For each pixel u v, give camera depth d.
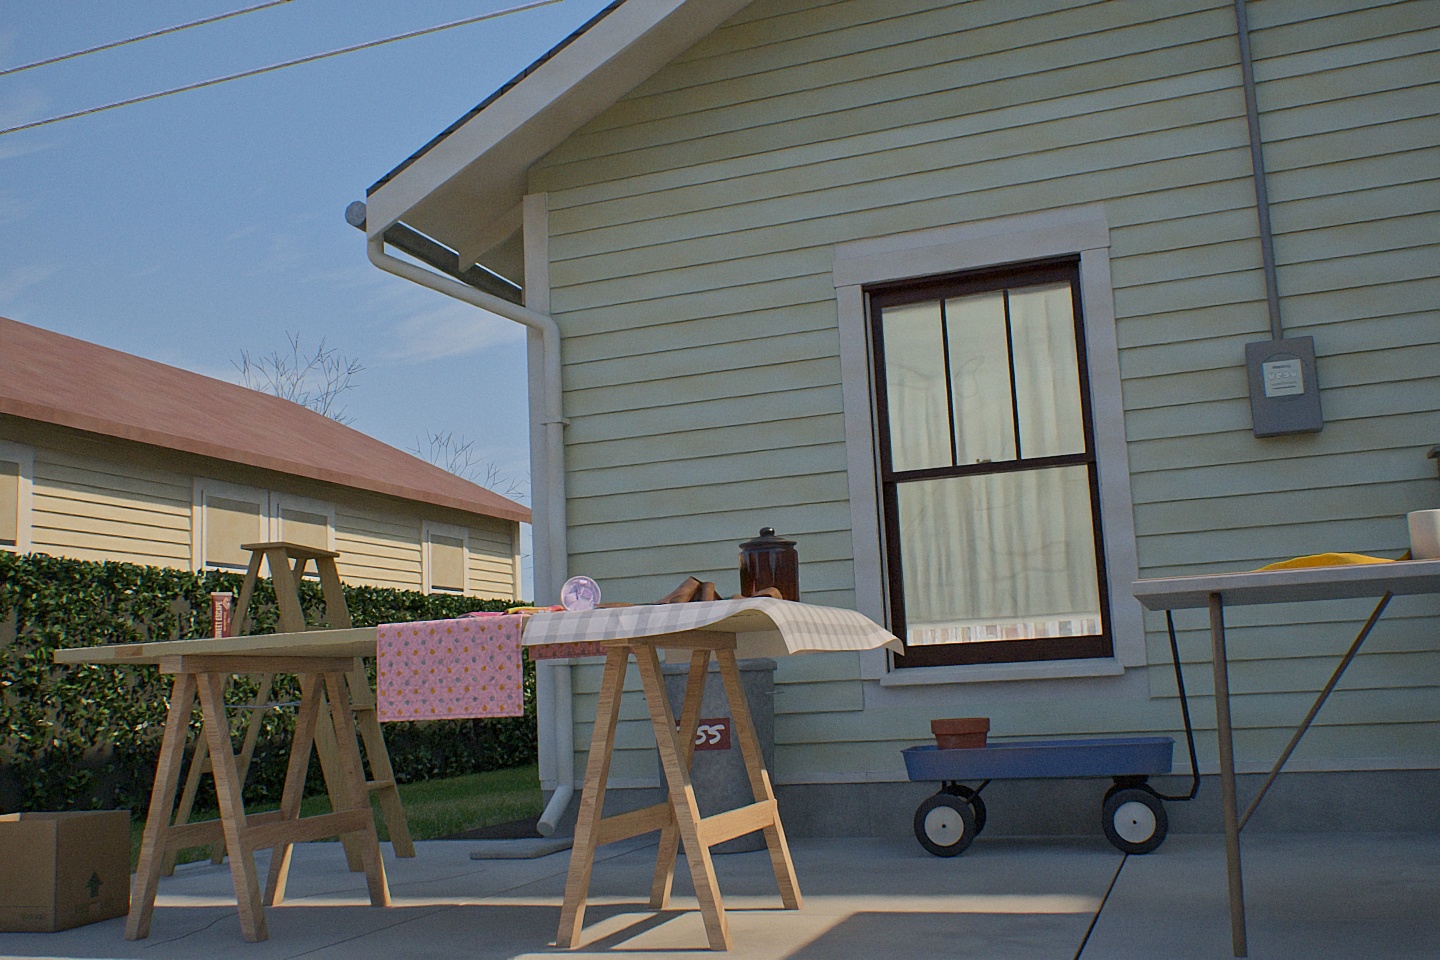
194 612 7.903
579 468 5.707
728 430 5.508
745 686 4.876
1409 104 4.777
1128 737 4.841
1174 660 4.475
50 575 7.071
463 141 5.528
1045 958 2.744
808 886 3.906
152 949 3.371
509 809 6.723
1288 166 4.886
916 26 5.442
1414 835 4.386
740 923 3.334
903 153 5.398
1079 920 3.152
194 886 4.592
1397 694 4.566
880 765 5.124
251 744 5.303
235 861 3.445
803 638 3.001
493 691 3.152
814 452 5.371
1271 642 4.716
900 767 5.096
